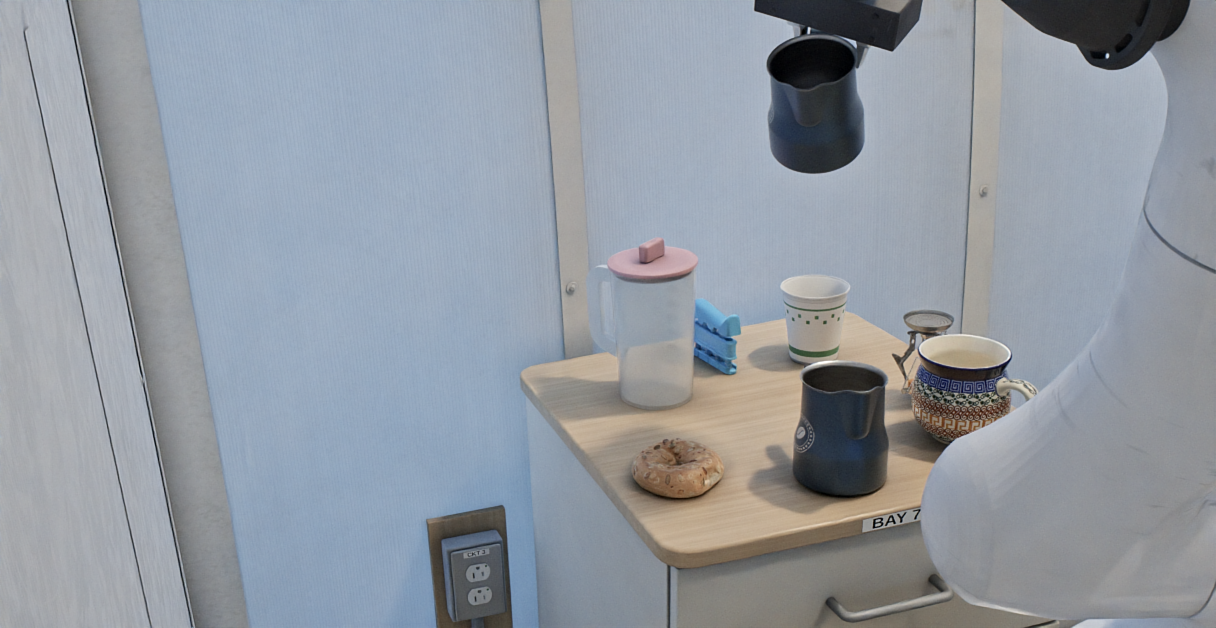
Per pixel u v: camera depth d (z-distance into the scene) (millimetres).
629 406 1249
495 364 1438
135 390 1225
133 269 1387
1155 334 449
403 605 1554
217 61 1312
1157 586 490
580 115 1335
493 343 1429
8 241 476
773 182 1366
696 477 1044
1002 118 1339
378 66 1316
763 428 1142
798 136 982
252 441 1468
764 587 1000
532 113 1334
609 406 1259
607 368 1350
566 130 1339
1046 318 1429
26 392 449
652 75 1321
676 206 1374
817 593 1002
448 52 1311
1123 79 1325
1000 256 1399
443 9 1295
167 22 1297
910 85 1326
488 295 1408
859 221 1382
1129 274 467
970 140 1348
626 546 1117
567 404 1284
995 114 1335
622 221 1379
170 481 1481
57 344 582
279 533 1513
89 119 1277
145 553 921
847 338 1291
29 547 389
